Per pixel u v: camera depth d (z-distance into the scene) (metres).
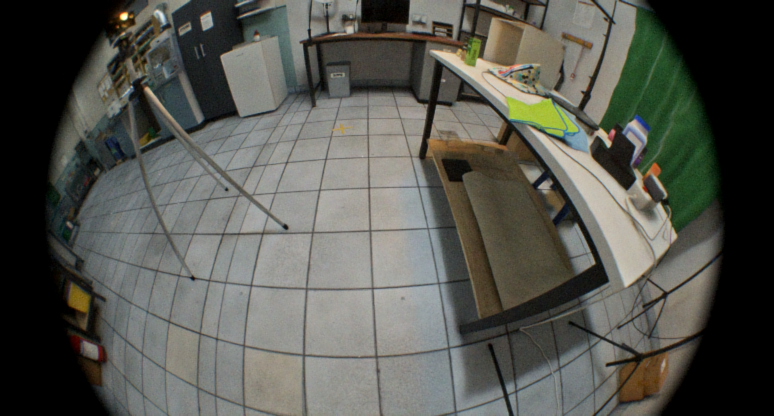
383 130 1.604
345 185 1.216
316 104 1.944
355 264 0.926
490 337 0.725
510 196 0.940
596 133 0.433
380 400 0.579
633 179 0.220
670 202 0.398
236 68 1.330
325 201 1.139
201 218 1.030
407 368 0.662
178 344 0.555
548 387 0.530
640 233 0.177
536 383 0.559
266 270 0.876
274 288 0.828
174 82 1.151
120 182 1.316
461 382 0.616
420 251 0.976
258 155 1.404
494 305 0.648
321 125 1.651
